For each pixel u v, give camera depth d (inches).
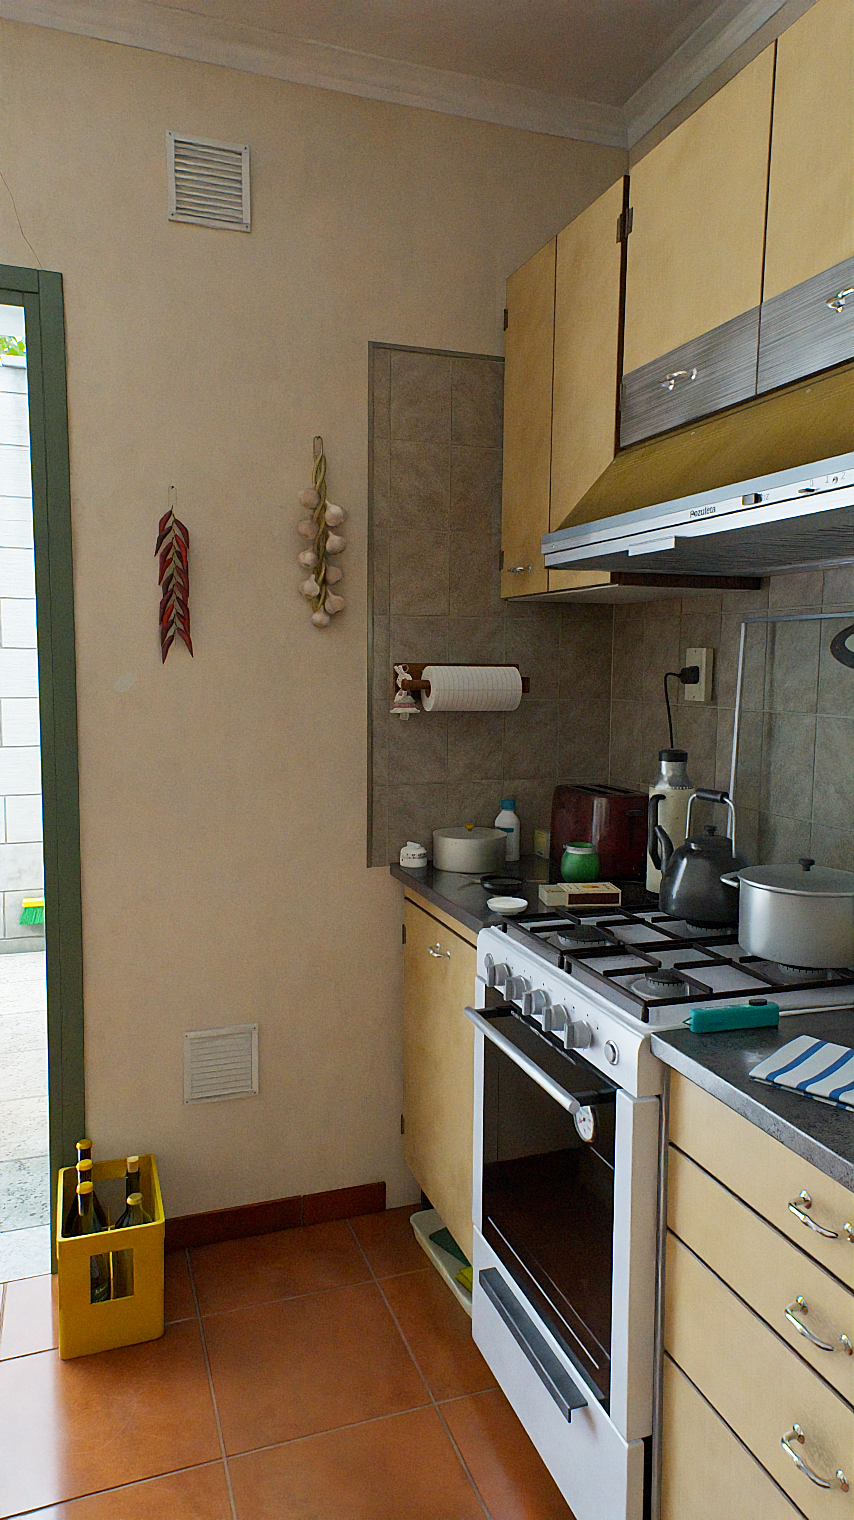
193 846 88.61
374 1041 96.08
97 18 79.64
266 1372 76.10
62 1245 76.38
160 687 86.39
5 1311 83.14
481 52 84.78
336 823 92.75
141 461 84.17
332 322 88.31
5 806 178.68
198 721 87.72
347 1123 95.96
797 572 74.02
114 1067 88.21
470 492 94.01
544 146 93.20
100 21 79.76
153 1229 78.53
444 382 92.18
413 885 88.10
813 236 54.06
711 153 62.30
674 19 80.62
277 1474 66.92
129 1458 68.26
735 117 60.11
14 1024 146.68
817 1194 42.23
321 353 88.24
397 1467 67.52
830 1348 40.69
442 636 94.45
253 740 89.47
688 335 64.78
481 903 79.03
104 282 82.01
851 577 69.85
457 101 89.58
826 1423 42.29
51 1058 86.16
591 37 82.79
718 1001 57.76
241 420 86.53
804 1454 43.65
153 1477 66.83
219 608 87.40
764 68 57.66
